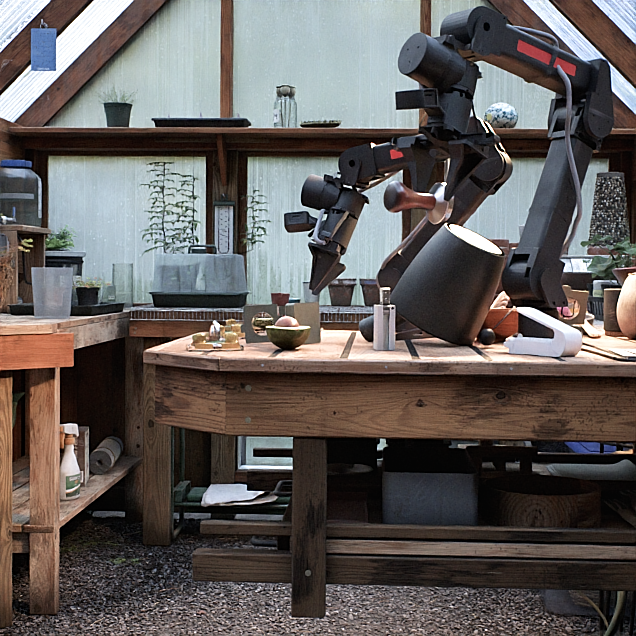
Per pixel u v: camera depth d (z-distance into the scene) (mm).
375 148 2110
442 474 1566
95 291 3781
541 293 1703
